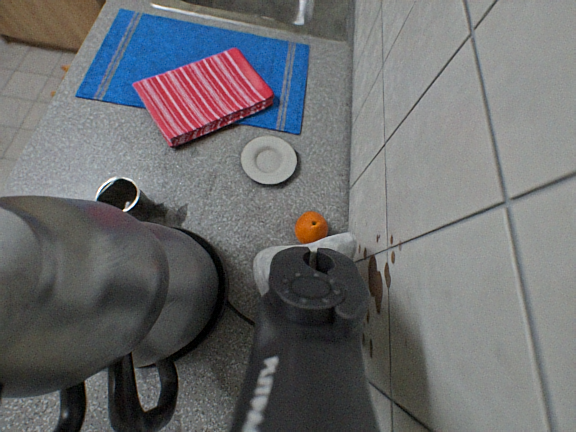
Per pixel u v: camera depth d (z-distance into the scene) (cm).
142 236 20.0
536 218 12.7
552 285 11.6
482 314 15.0
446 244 18.9
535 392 11.6
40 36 145.5
